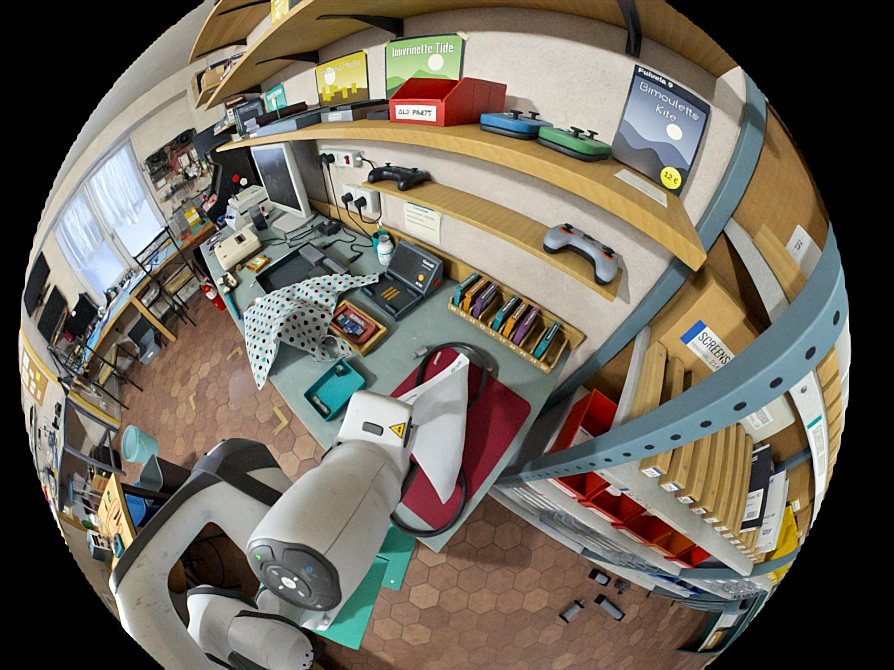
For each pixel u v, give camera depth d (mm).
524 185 439
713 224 189
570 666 504
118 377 1244
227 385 1489
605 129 249
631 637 517
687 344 304
